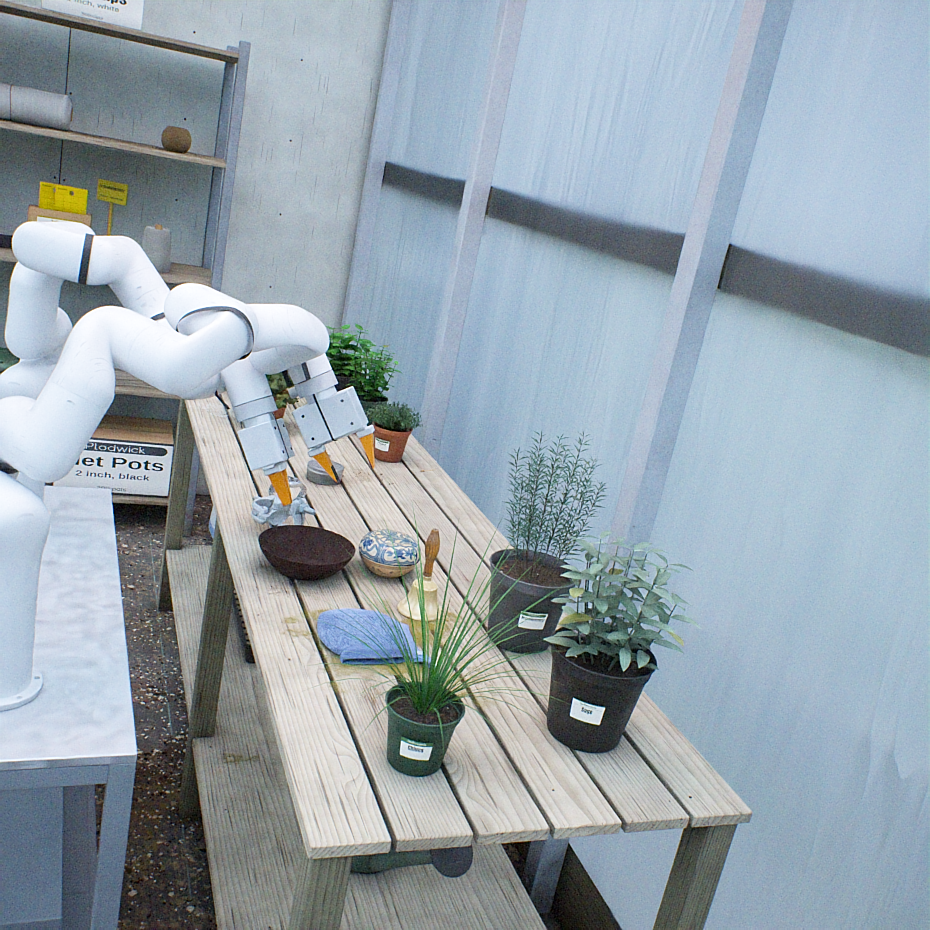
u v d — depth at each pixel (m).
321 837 1.129
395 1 3.716
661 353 1.829
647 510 1.896
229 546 1.846
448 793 1.253
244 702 2.348
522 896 1.897
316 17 3.681
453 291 2.904
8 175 3.517
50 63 3.444
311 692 1.418
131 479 3.618
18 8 2.981
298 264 3.967
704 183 1.743
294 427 2.666
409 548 1.826
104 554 1.863
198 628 2.643
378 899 1.817
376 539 1.828
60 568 1.775
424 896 1.847
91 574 1.776
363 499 2.229
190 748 2.184
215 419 2.598
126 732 1.354
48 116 3.247
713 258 1.757
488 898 1.874
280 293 3.982
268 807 2.003
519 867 2.303
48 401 1.300
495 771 1.318
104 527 1.978
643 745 1.453
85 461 3.545
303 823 1.150
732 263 1.749
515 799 1.267
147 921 1.943
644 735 1.480
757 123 1.696
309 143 3.824
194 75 3.609
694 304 1.776
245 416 1.749
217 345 1.389
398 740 1.259
